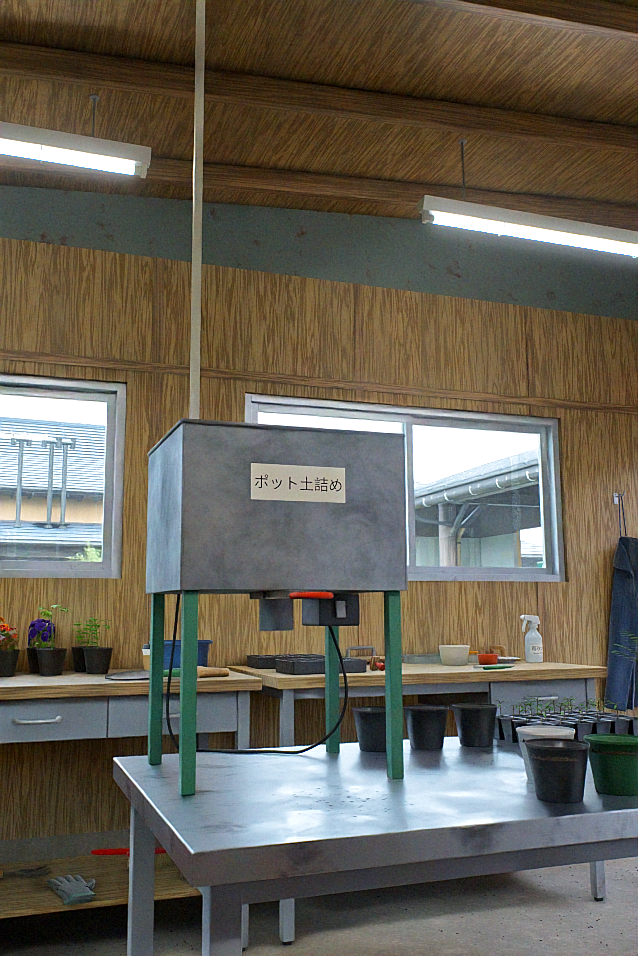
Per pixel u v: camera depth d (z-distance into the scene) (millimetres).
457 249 4231
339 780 1394
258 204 3886
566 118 3339
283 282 3891
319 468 1423
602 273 4515
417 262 4144
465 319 4189
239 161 3487
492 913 3118
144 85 2767
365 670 3128
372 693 3061
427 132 3374
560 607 4139
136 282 3660
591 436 4343
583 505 4267
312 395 3860
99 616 3416
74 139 2656
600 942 2837
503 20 2728
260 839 1035
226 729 2864
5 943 2861
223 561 1347
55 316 3525
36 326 3494
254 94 2894
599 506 4299
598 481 4318
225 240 3825
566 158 3676
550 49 2898
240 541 1360
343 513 1426
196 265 1754
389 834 1062
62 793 3278
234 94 2869
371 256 4063
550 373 4313
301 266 3932
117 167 2708
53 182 3542
